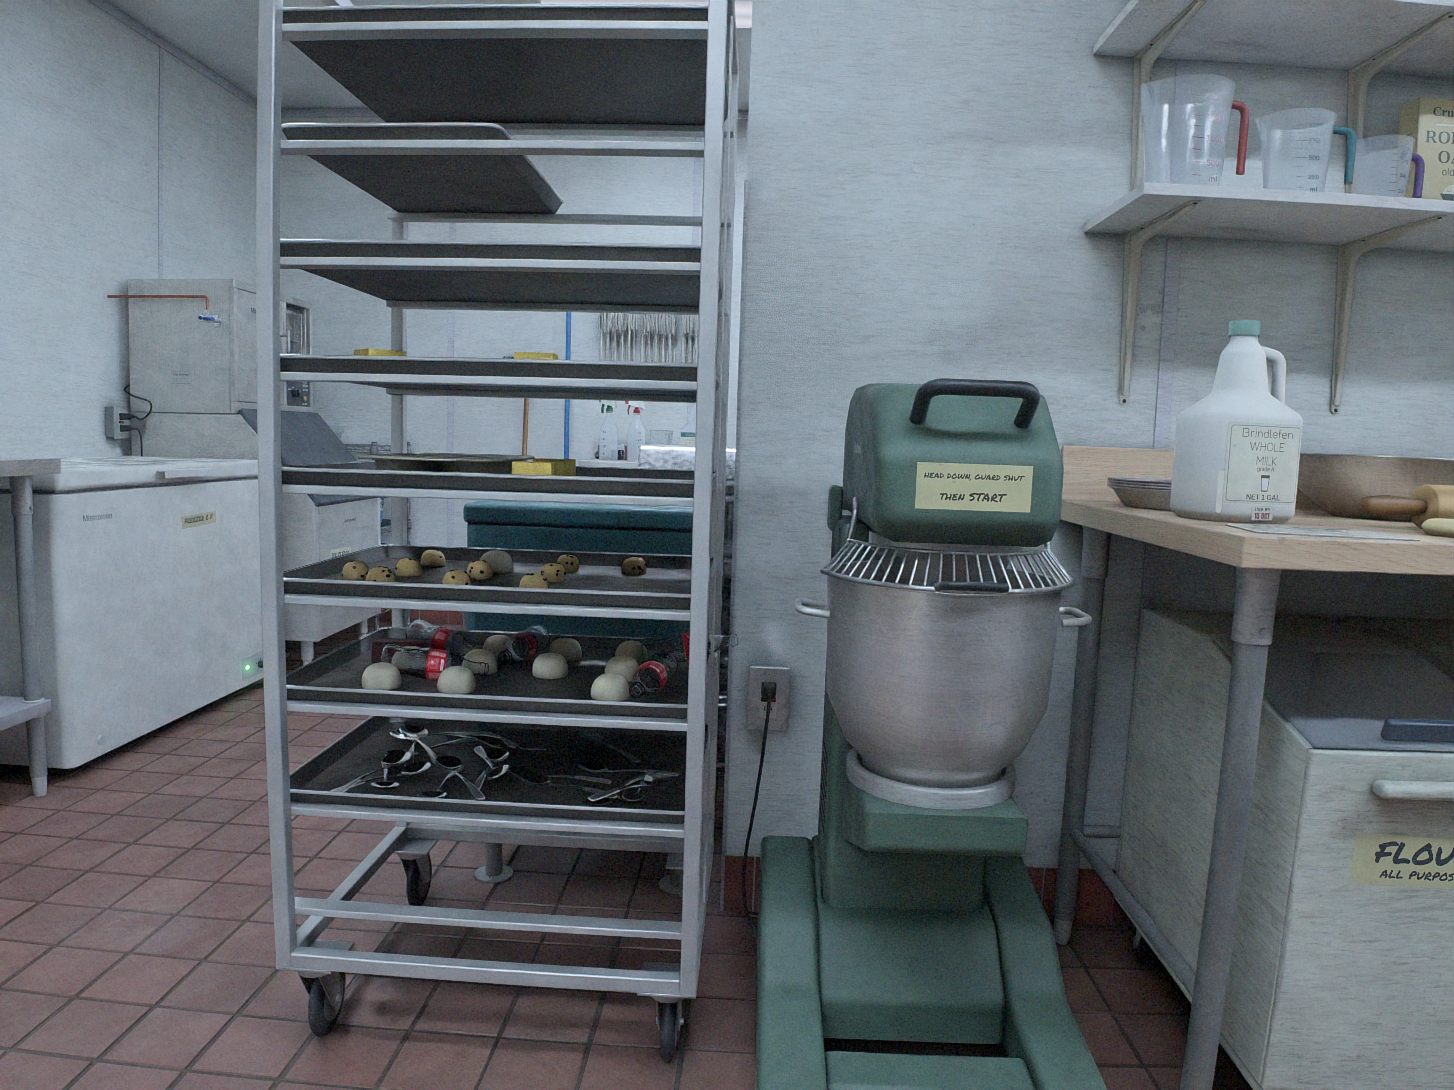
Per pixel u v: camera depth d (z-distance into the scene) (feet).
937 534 4.105
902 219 6.000
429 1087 4.617
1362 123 5.736
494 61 4.730
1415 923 3.987
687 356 15.356
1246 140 5.289
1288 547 3.715
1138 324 6.013
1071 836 6.051
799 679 6.364
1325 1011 4.055
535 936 6.127
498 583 5.169
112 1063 4.630
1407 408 5.998
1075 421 6.099
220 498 10.591
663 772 5.278
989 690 4.163
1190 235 5.875
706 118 4.174
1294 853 4.025
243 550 11.128
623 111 5.447
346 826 7.734
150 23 11.837
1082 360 6.054
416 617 16.101
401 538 6.127
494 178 4.974
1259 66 5.797
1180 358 6.026
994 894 5.434
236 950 5.763
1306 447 6.055
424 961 4.714
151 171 12.327
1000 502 4.022
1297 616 5.775
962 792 4.342
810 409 6.160
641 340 15.154
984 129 5.916
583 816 4.713
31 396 10.412
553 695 4.969
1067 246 5.977
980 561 4.301
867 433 4.490
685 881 4.579
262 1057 4.762
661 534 6.473
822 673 6.353
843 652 4.453
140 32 11.838
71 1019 4.948
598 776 5.324
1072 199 5.942
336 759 5.401
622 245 4.352
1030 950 5.061
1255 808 4.374
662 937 4.704
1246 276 5.950
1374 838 3.954
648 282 4.933
